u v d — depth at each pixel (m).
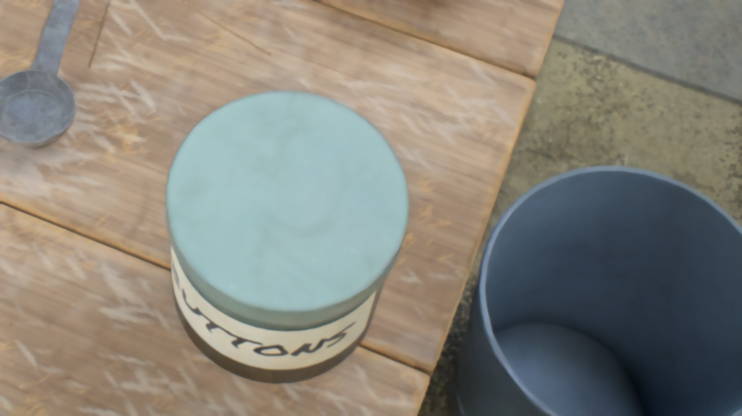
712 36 1.781
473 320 1.344
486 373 1.320
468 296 1.627
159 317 0.693
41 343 0.687
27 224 0.715
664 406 1.509
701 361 1.421
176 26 0.766
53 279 0.702
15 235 0.712
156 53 0.759
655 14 1.796
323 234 0.605
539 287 1.533
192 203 0.611
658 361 1.515
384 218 0.608
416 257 0.707
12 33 0.764
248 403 0.674
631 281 1.480
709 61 1.765
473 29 0.765
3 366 0.682
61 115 0.737
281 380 0.672
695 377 1.434
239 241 0.603
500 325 1.593
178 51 0.759
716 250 1.348
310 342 0.631
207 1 0.773
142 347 0.686
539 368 1.585
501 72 0.754
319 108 0.632
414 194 0.722
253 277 0.596
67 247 0.709
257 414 0.672
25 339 0.688
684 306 1.433
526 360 1.589
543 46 0.761
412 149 0.734
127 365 0.682
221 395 0.676
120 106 0.745
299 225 0.607
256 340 0.629
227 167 0.619
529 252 1.448
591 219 1.411
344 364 0.682
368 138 0.625
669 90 1.747
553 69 1.760
